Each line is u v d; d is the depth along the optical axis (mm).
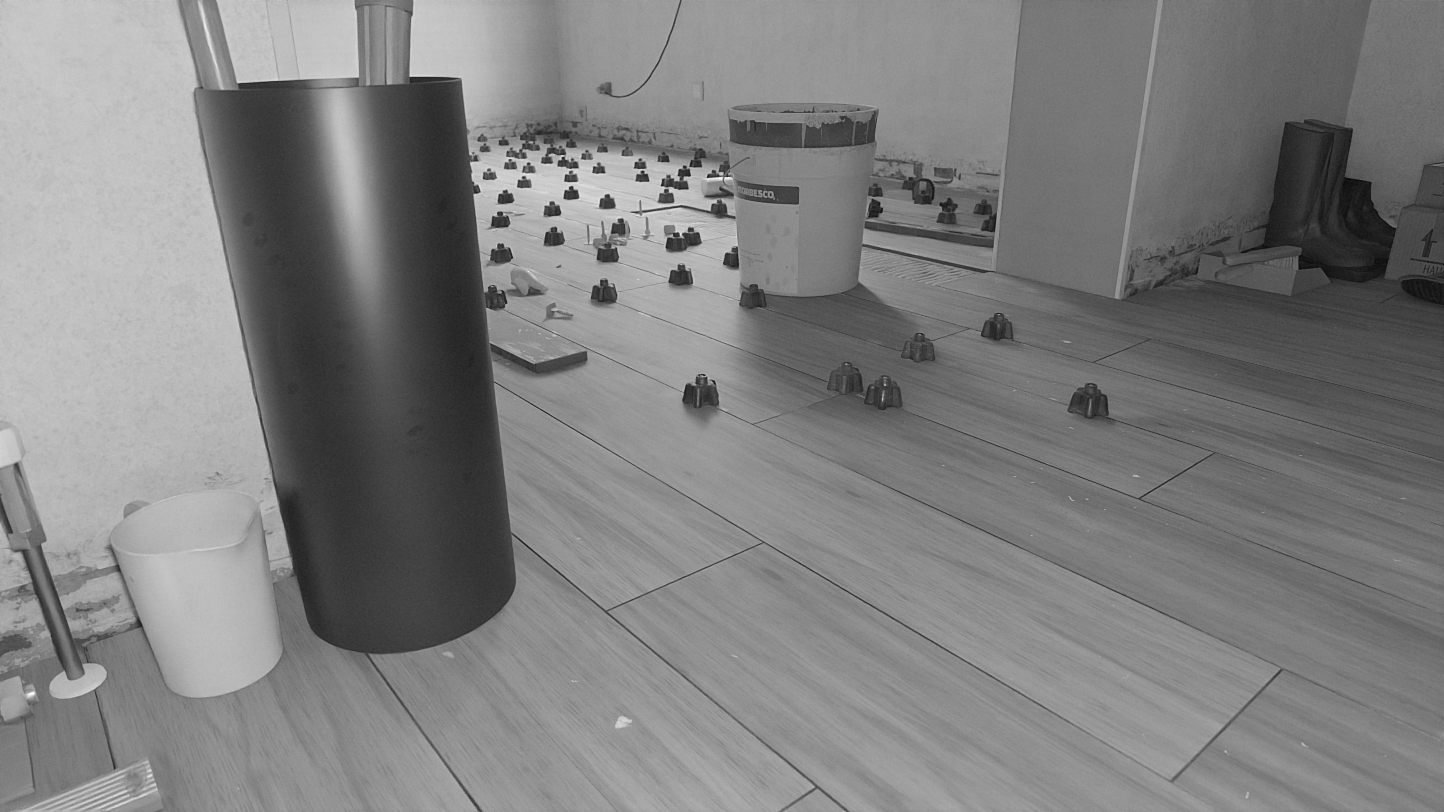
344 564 775
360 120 649
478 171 3786
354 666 798
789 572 935
